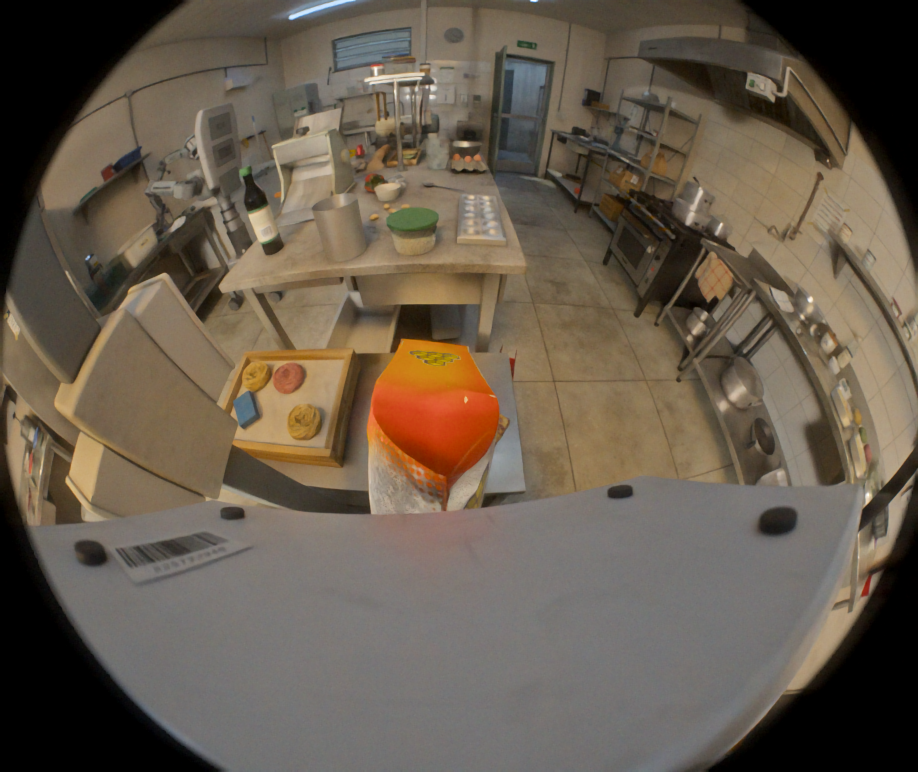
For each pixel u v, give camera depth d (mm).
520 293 1925
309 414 574
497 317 1768
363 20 1494
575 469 1209
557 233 2561
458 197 827
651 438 1297
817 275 630
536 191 3369
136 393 94
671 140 1620
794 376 916
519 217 2733
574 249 2384
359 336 1358
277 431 584
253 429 581
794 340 617
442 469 107
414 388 146
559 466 1219
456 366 194
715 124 1007
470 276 681
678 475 1165
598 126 2814
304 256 605
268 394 642
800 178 492
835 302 521
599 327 1767
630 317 1856
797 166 466
